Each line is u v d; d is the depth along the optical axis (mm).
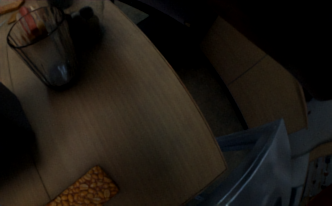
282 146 138
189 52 1033
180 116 189
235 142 297
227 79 1011
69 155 180
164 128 186
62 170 176
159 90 198
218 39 875
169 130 185
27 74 207
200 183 169
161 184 171
